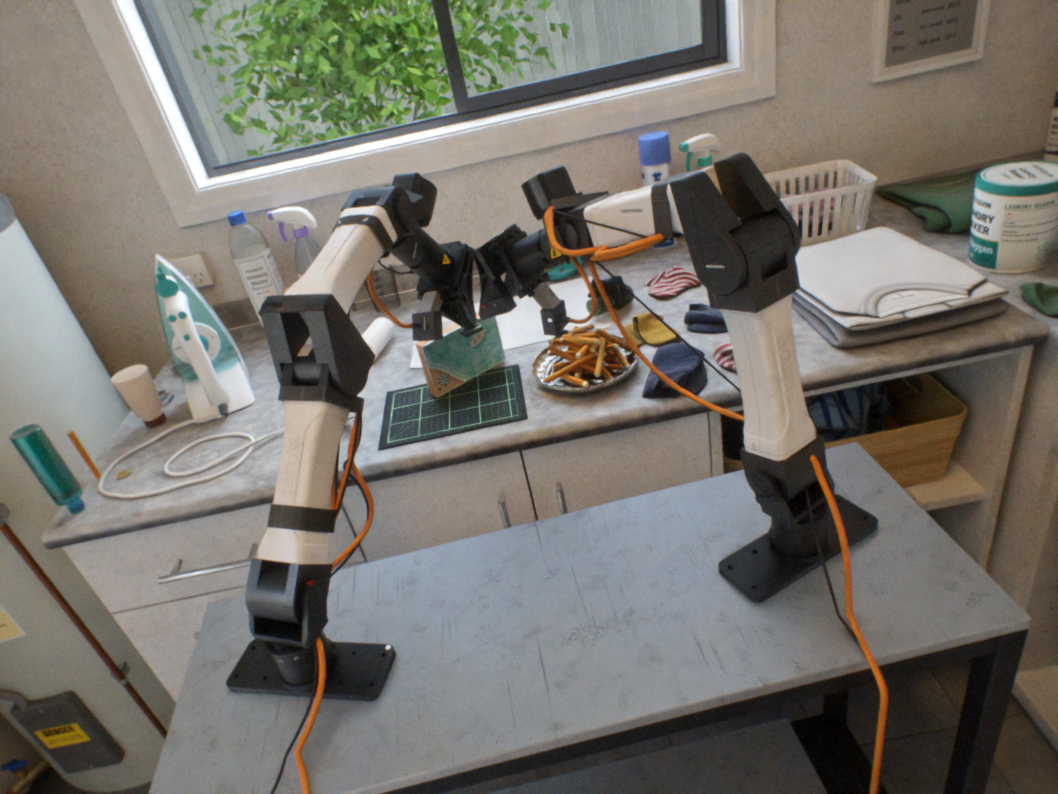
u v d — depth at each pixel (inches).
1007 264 46.61
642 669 30.34
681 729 29.44
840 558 33.25
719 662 29.91
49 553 52.33
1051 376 43.46
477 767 28.66
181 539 45.06
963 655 29.61
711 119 60.20
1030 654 54.74
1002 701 31.69
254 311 64.83
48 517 51.67
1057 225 45.37
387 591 37.13
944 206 53.26
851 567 32.70
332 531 33.02
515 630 33.38
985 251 47.18
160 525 43.39
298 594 30.69
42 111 55.77
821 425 49.83
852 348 43.13
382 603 36.48
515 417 43.73
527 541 38.22
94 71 54.63
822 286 46.25
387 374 52.05
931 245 52.47
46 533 43.32
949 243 52.18
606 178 62.04
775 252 27.74
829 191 53.84
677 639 31.25
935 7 56.54
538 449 43.71
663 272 56.11
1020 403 44.92
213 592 47.79
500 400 45.74
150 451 49.25
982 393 47.48
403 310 61.47
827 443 47.69
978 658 31.22
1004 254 46.37
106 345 66.30
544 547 37.60
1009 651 29.82
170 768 30.79
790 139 61.62
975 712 32.52
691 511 37.73
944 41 57.91
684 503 38.34
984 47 59.05
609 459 44.56
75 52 53.88
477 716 29.98
